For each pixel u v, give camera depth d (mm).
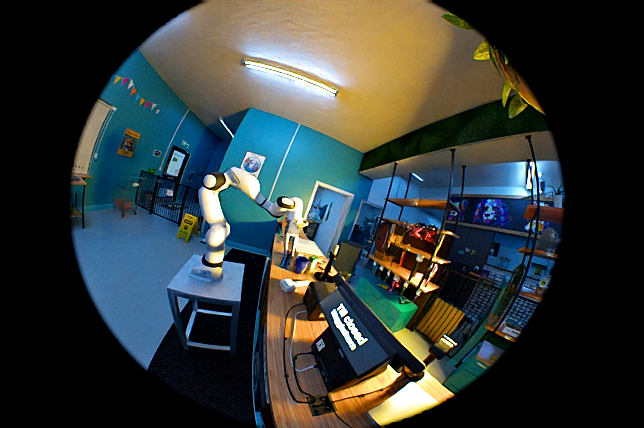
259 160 2521
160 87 1143
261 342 483
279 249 1186
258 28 591
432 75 747
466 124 910
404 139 1938
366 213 7449
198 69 1113
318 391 138
